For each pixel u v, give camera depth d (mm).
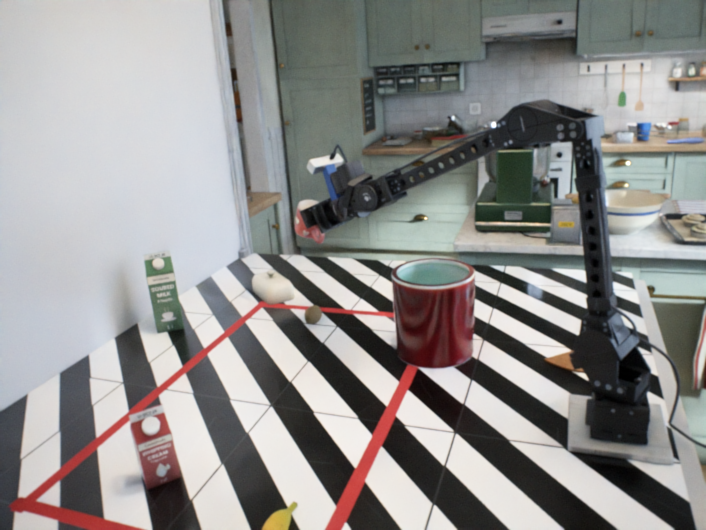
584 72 4039
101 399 1228
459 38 3928
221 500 916
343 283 1785
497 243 2030
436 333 1231
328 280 1817
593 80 4053
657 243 1920
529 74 4167
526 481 912
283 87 4157
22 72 1215
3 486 974
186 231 1792
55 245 1323
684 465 922
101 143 1441
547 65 4111
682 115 3955
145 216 1610
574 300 1553
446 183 4040
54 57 1291
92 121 1409
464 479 926
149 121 1605
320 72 4041
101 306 1469
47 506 922
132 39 1523
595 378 972
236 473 976
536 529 817
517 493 888
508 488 900
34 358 1282
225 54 1898
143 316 1622
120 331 1538
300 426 1093
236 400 1193
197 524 869
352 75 3980
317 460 996
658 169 3595
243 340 1455
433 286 1197
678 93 3918
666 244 1905
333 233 4430
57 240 1328
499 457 971
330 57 3993
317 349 1384
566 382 1175
